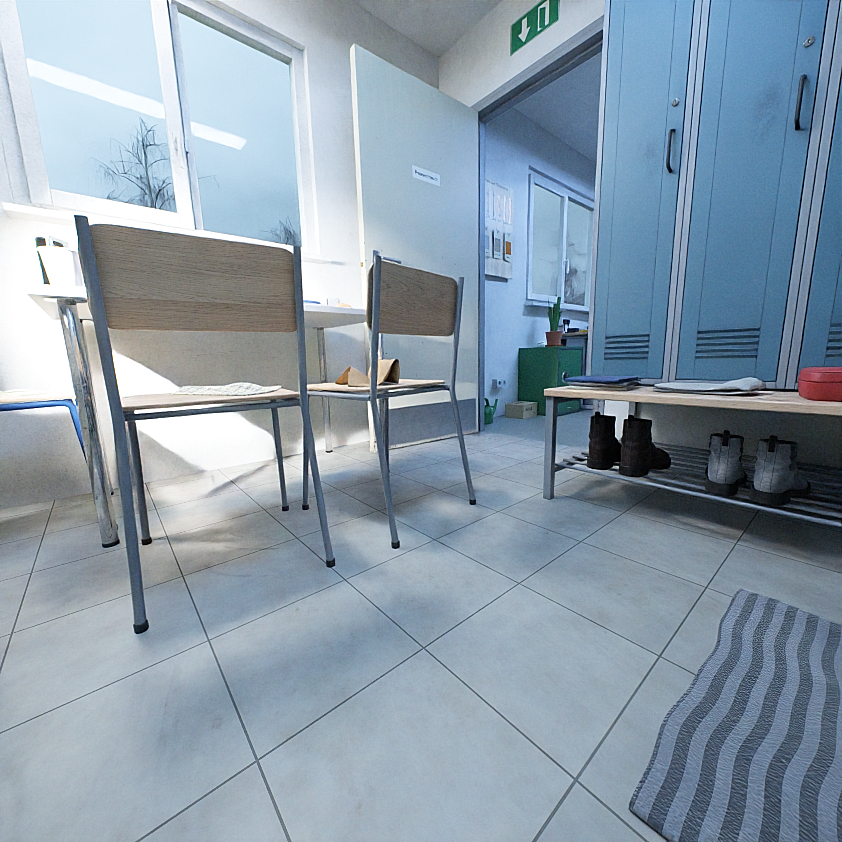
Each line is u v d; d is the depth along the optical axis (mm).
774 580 885
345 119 2144
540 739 533
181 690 627
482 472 1758
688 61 1164
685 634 723
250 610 824
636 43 1260
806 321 1046
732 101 1101
